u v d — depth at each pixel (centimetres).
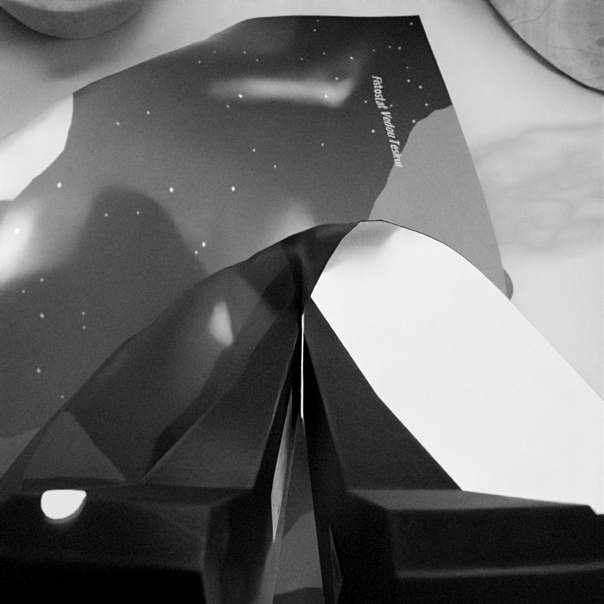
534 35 22.8
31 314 15.0
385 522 5.3
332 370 9.8
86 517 5.1
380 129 20.4
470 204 20.1
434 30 23.5
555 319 20.1
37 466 11.5
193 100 17.5
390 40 22.6
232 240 17.8
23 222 14.5
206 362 13.2
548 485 12.0
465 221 19.7
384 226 11.0
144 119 16.5
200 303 13.4
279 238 18.3
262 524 8.3
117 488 6.5
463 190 20.2
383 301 12.6
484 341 11.8
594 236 21.3
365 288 12.6
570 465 11.7
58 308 15.6
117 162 16.0
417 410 12.8
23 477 11.5
